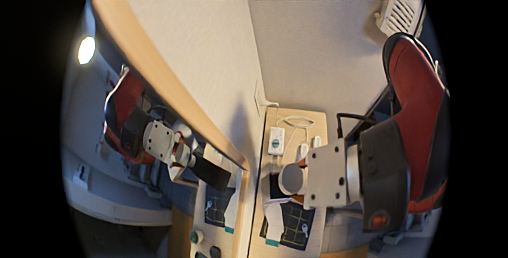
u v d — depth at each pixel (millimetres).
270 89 596
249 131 394
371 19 163
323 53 355
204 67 149
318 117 592
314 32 306
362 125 830
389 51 72
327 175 124
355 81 385
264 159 587
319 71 427
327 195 115
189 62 119
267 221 487
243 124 332
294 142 581
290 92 580
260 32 359
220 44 181
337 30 264
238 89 279
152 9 52
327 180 122
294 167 181
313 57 385
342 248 918
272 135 573
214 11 145
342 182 103
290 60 429
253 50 377
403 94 56
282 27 327
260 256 437
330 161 125
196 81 137
